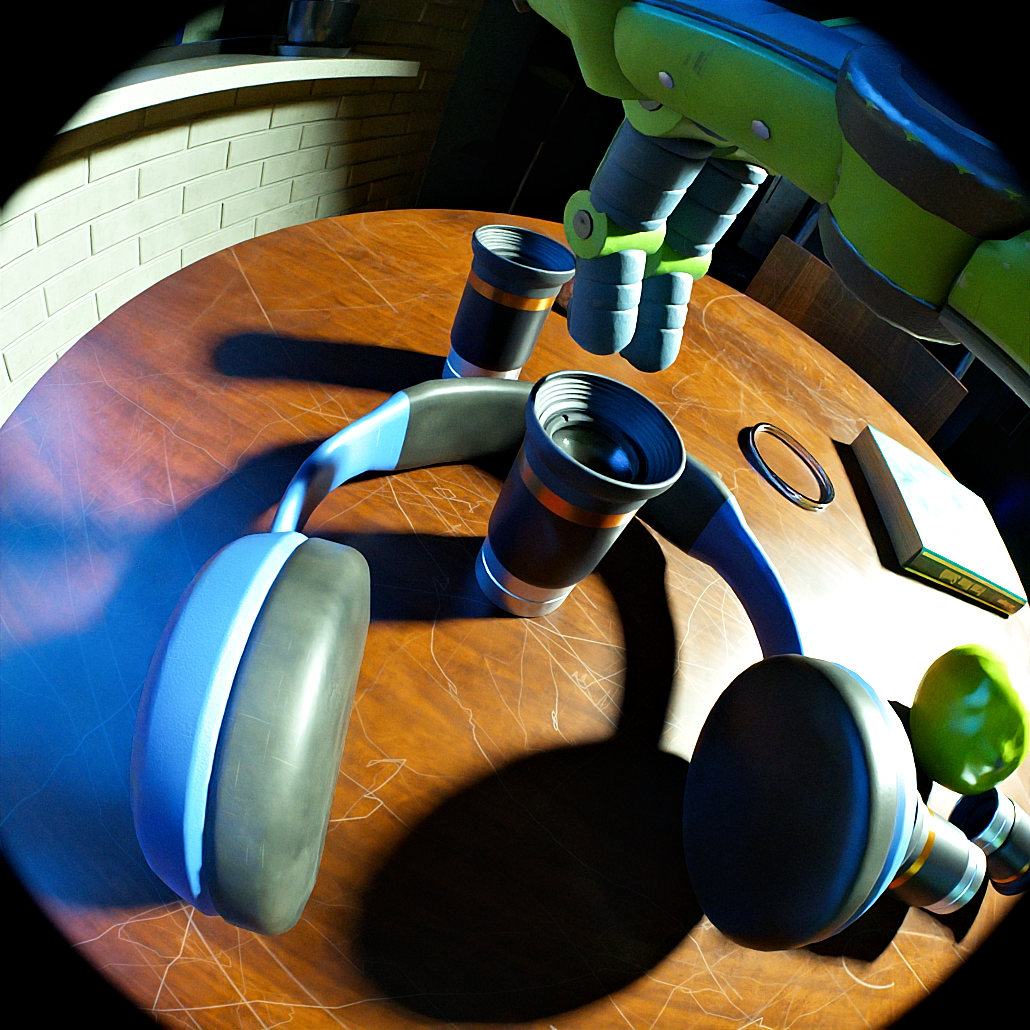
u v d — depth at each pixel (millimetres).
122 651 121
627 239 90
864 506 297
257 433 183
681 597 201
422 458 186
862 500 301
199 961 81
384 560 170
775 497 263
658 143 68
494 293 187
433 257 304
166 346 193
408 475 194
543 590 161
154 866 59
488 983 102
